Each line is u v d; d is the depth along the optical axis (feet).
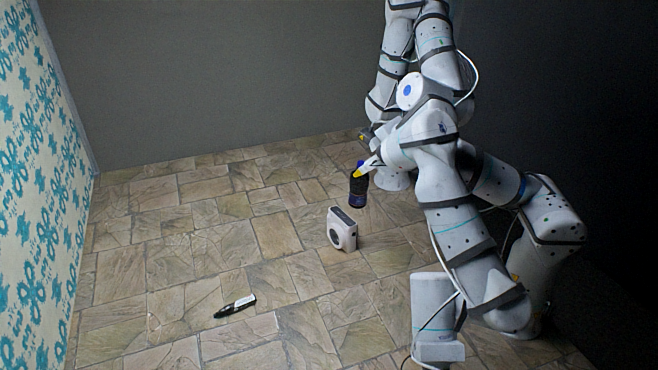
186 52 9.145
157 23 8.644
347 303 4.144
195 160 6.363
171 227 5.076
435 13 3.921
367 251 4.753
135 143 9.808
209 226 5.096
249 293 4.241
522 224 3.445
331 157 6.460
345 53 10.504
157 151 10.104
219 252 4.726
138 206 5.415
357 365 3.596
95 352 3.684
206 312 4.044
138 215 5.263
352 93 11.191
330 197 5.601
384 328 3.906
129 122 9.503
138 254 4.692
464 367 3.587
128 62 8.838
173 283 4.344
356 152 6.591
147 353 3.679
